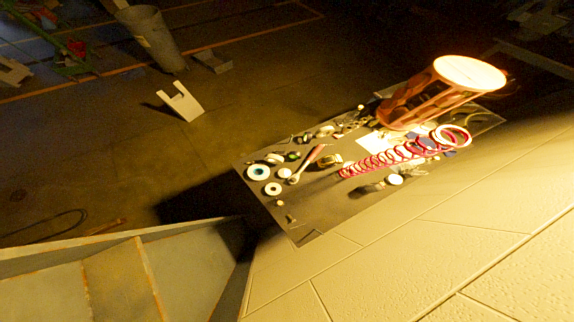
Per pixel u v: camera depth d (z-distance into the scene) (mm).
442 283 226
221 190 1476
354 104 1911
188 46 2491
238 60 2317
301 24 2721
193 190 1480
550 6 860
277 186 482
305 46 2441
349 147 557
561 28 970
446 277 232
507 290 184
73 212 1410
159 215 1387
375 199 477
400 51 2349
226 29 2690
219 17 2873
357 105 1903
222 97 1996
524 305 166
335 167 524
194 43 2524
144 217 1382
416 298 222
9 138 1773
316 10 2925
